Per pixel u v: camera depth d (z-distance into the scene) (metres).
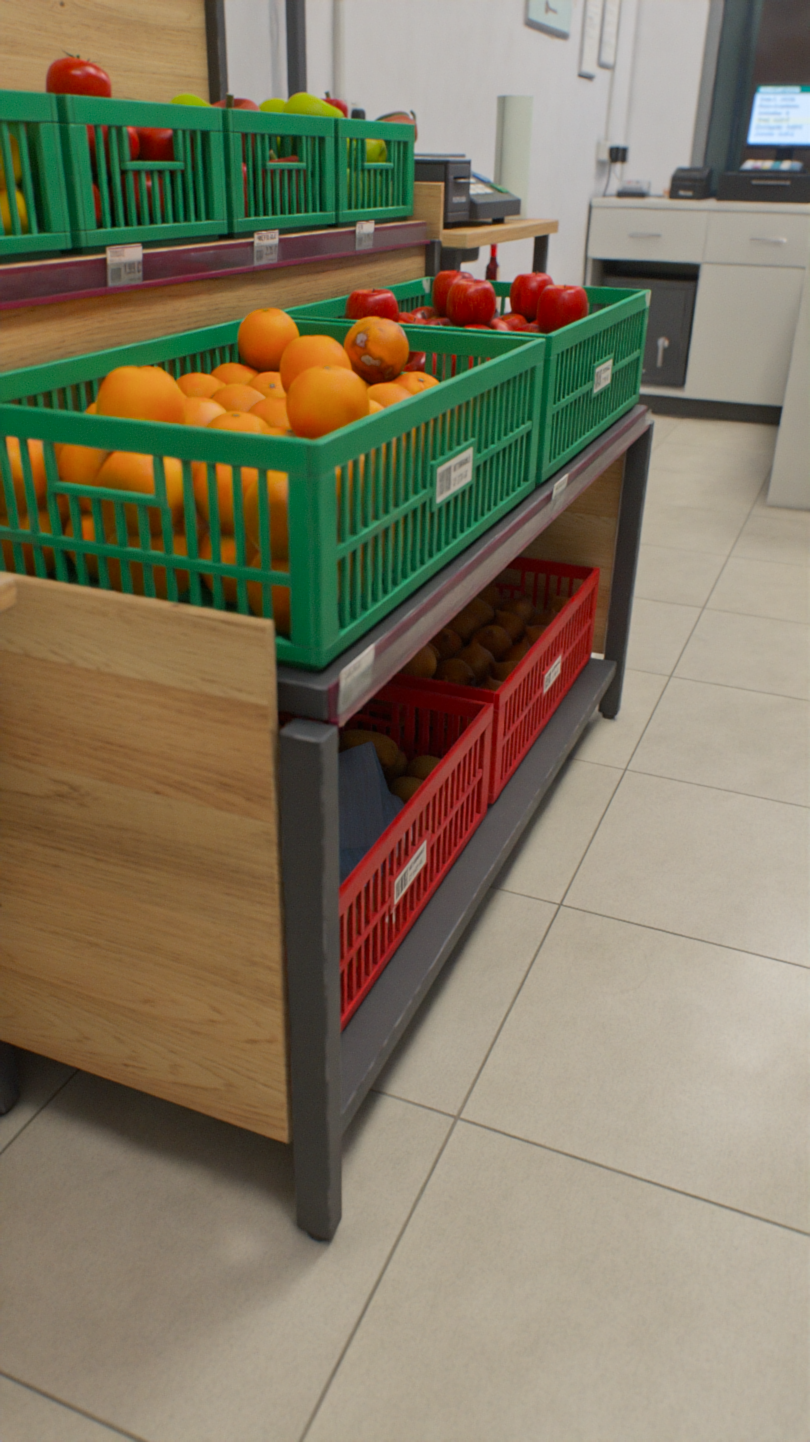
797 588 2.913
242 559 0.885
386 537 0.981
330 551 0.867
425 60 2.881
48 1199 1.177
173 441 0.862
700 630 2.640
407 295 1.879
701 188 4.450
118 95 1.778
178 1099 1.125
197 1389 0.999
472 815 1.566
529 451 1.343
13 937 1.121
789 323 4.493
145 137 1.314
